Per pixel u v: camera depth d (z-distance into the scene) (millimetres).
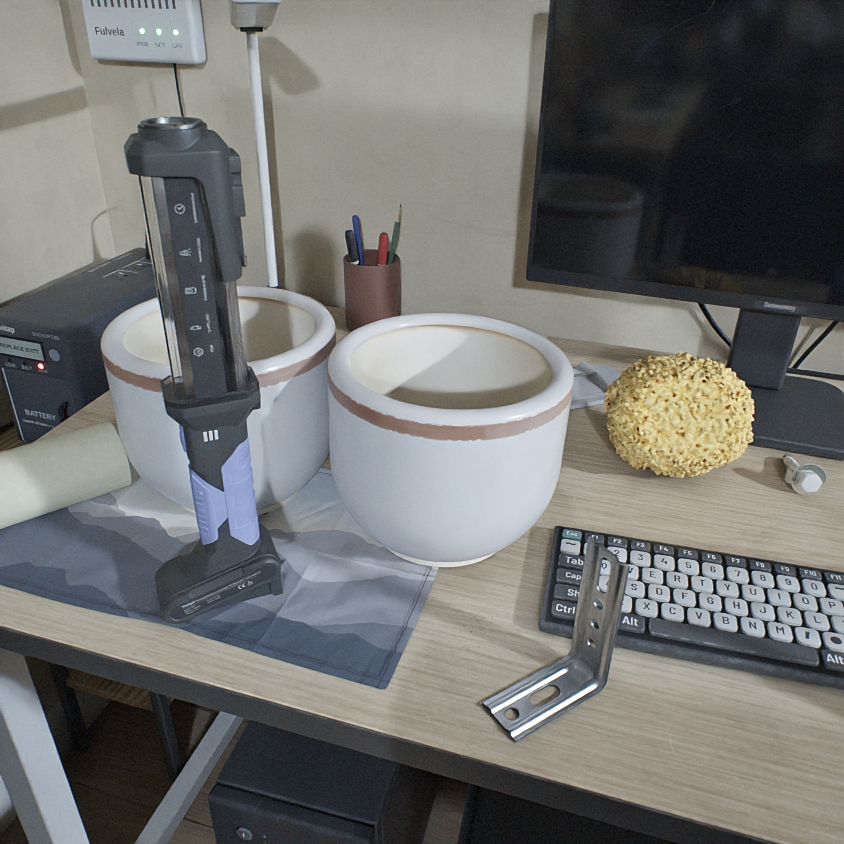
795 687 526
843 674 523
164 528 664
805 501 718
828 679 520
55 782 800
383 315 1021
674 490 730
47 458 650
